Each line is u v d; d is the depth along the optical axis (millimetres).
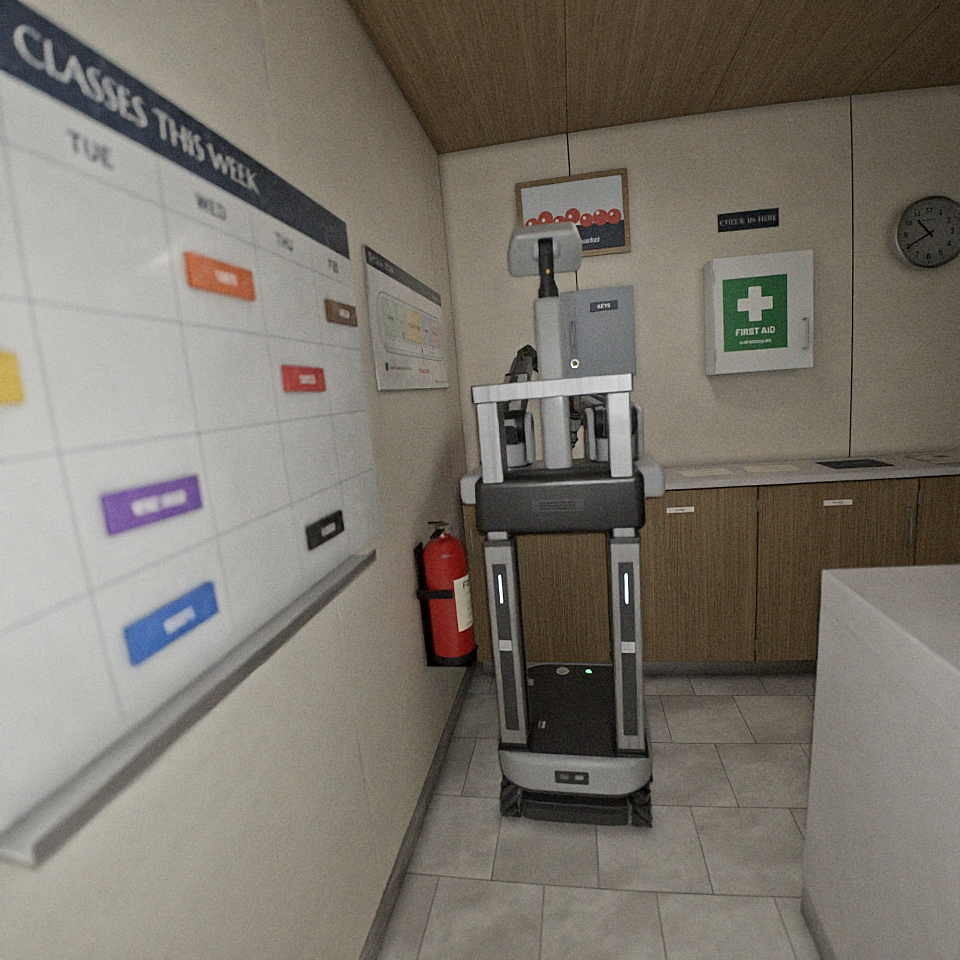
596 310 2227
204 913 664
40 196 490
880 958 834
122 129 592
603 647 2237
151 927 578
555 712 1689
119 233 587
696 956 1123
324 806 1004
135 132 612
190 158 709
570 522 1380
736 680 2189
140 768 507
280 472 907
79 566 519
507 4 1403
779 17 1513
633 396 2369
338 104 1254
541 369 1434
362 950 1116
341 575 1045
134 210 609
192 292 707
